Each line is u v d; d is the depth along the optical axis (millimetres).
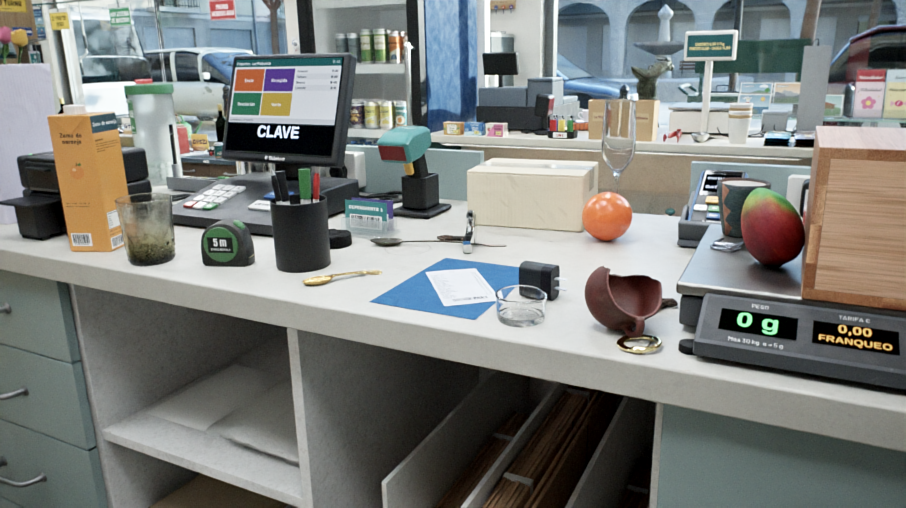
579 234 1145
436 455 1083
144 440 1178
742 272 749
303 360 945
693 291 717
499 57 2694
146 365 1287
